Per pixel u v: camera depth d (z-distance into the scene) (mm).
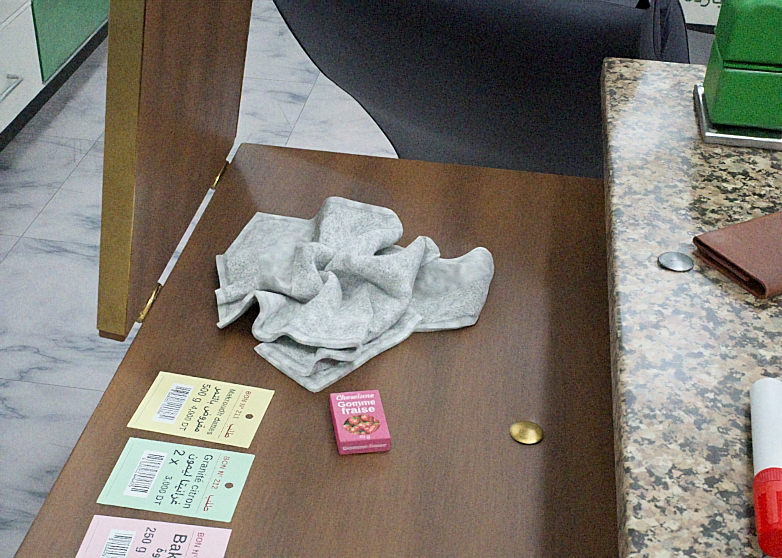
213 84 1146
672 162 1047
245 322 1063
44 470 2004
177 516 856
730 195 999
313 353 1015
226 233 1193
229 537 841
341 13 1397
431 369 1016
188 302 1086
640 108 1142
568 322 1085
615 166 1036
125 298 991
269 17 3832
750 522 671
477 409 973
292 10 1483
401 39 1371
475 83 1377
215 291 1069
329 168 1320
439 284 1092
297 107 3264
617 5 1231
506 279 1142
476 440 940
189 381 988
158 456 908
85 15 3263
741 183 1019
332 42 1477
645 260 905
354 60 1483
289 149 1356
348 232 1168
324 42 1498
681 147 1073
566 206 1269
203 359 1015
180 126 1043
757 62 1045
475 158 1709
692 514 674
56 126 3102
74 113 3172
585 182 1317
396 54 1401
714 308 853
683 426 740
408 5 1329
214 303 1087
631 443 724
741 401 764
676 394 767
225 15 1126
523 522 865
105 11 3416
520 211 1256
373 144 3092
